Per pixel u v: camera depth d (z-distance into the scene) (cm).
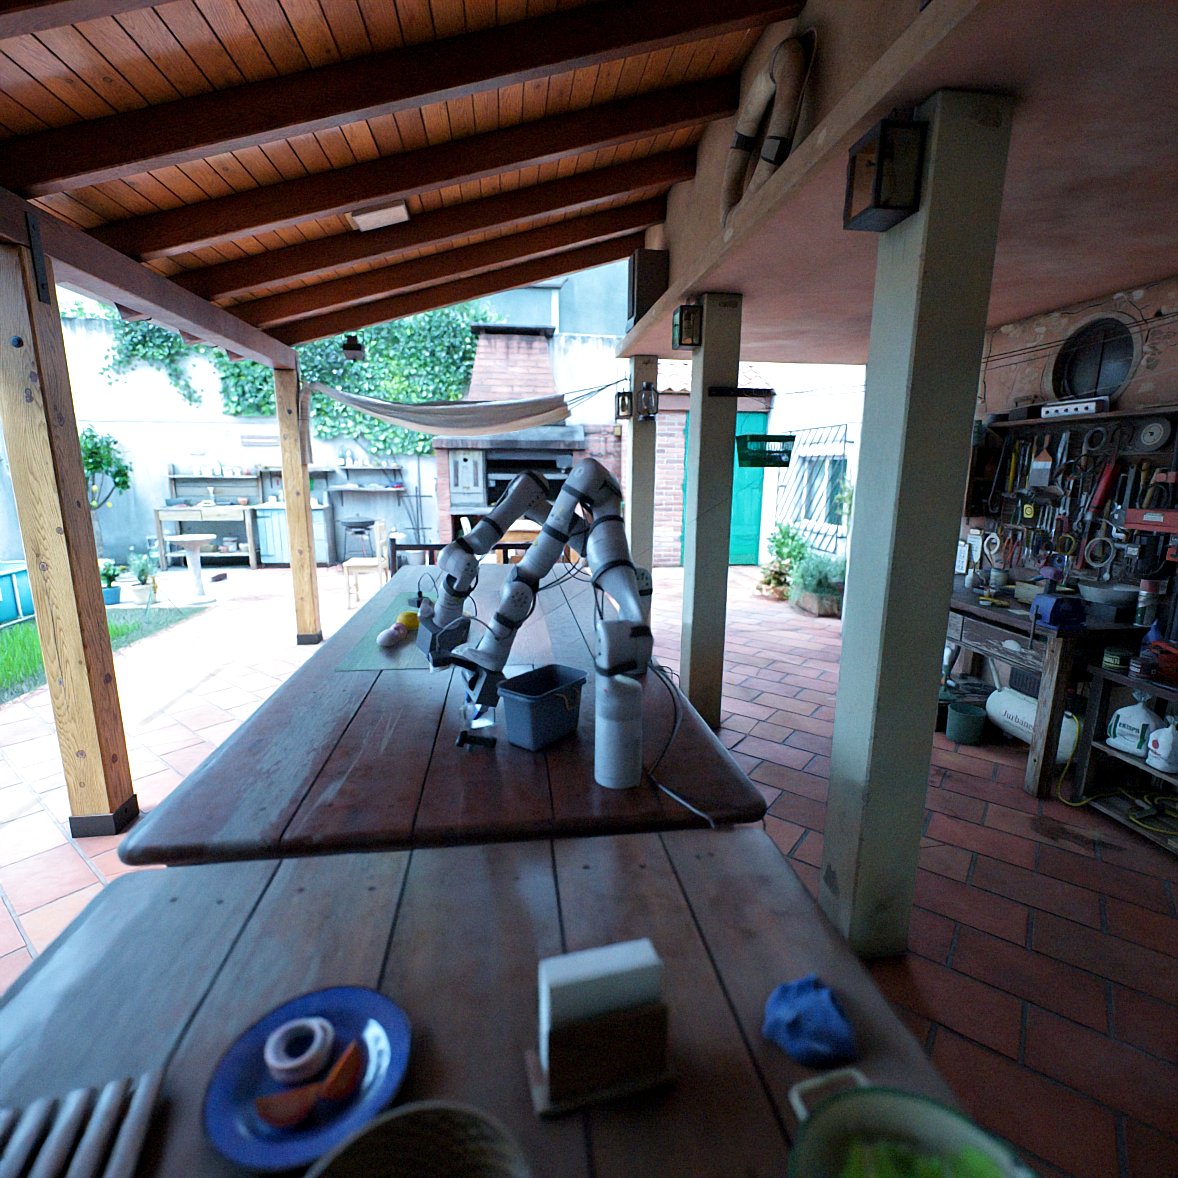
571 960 64.0
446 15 195.1
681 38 216.8
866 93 142.5
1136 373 280.3
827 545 689.6
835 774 183.0
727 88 277.8
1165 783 266.3
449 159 269.0
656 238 432.9
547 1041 59.7
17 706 363.0
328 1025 68.4
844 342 405.6
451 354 867.2
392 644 212.9
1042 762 265.7
